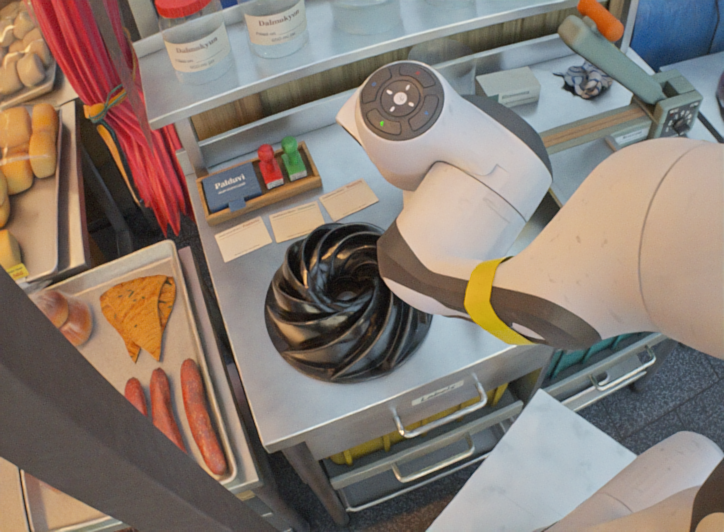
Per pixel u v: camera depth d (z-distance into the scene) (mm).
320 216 1049
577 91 1178
